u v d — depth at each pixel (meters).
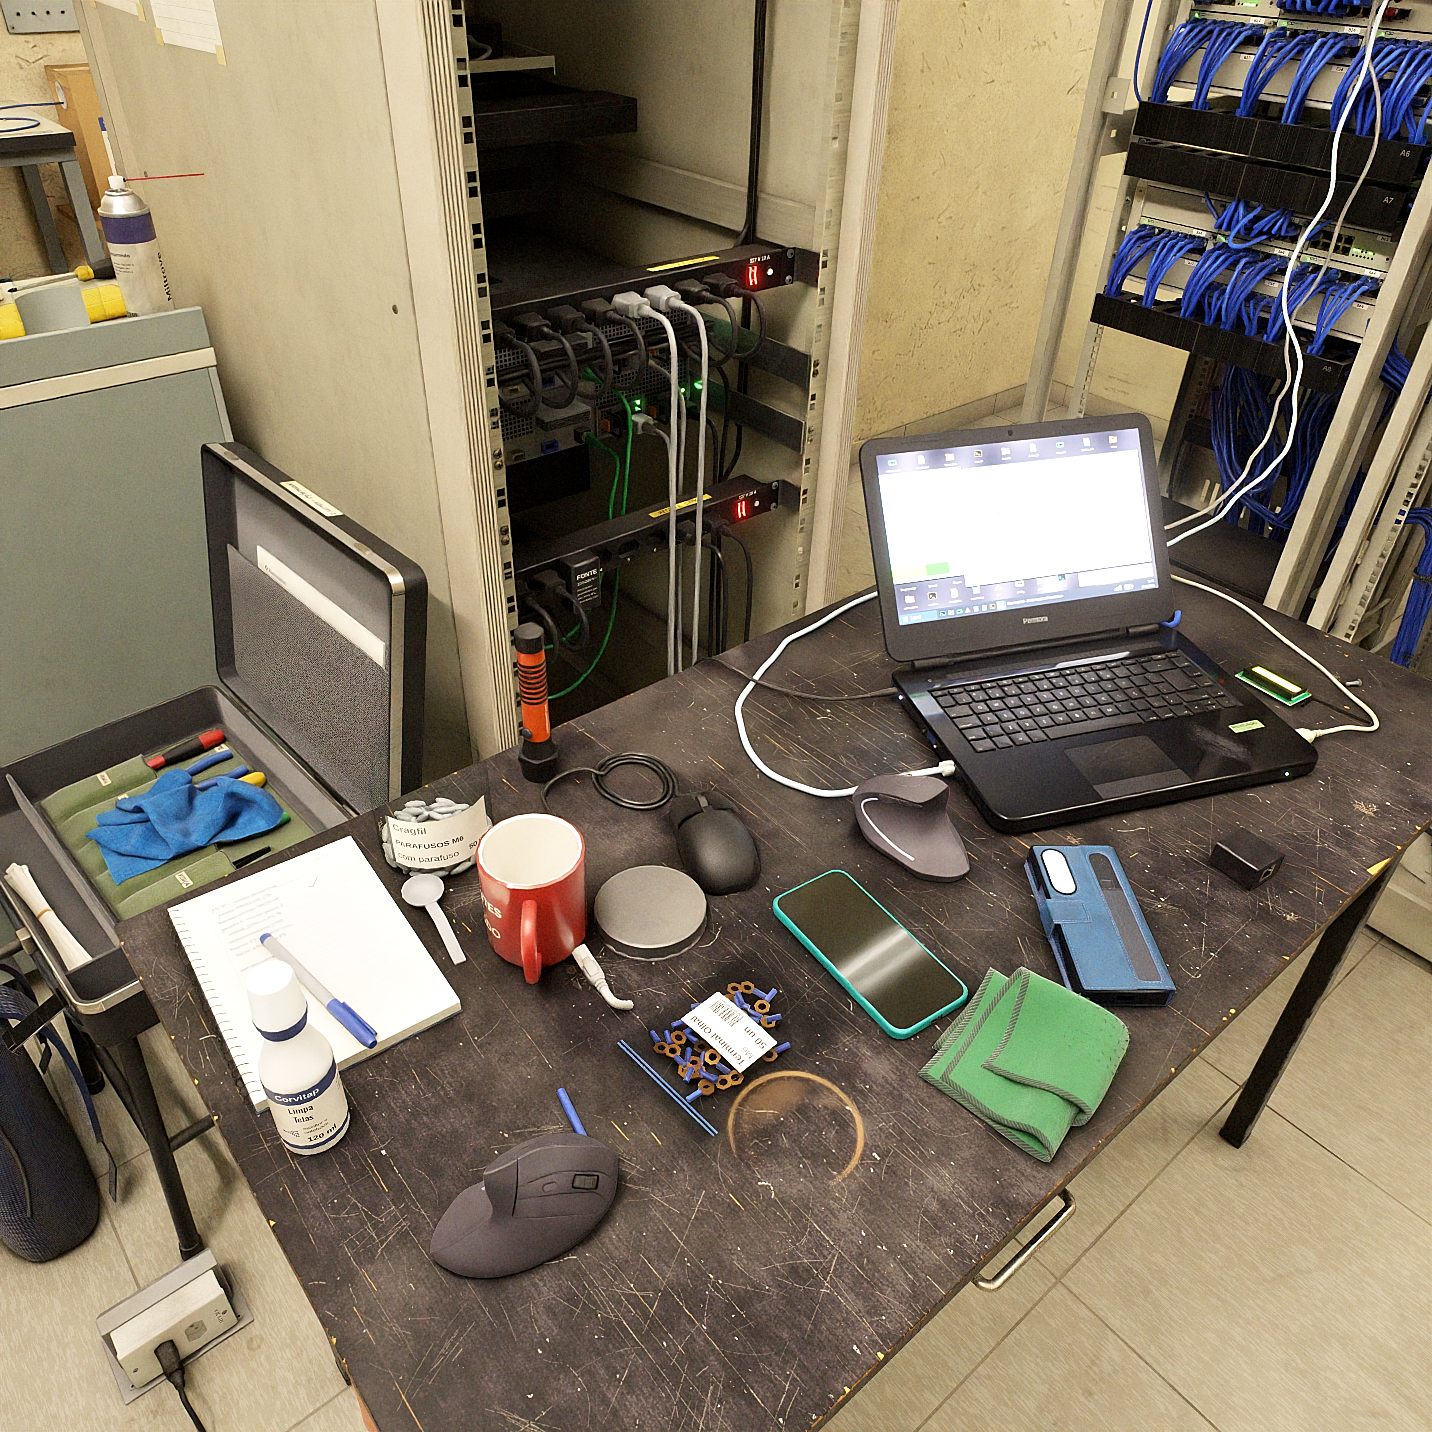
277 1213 0.687
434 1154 0.721
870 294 3.101
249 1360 1.314
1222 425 2.168
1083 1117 0.740
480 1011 0.813
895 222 3.030
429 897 0.900
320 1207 0.690
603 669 2.246
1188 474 2.560
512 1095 0.757
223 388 1.640
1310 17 1.580
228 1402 1.277
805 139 1.344
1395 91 1.470
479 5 1.752
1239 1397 1.309
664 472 1.828
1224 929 0.896
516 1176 0.637
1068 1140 0.741
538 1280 0.658
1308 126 1.602
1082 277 3.609
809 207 1.365
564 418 1.411
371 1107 0.747
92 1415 1.263
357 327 1.189
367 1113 0.743
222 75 1.221
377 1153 0.720
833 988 0.838
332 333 1.247
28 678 1.482
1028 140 3.222
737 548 1.750
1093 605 1.195
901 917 0.897
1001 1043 0.787
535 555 1.370
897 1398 1.298
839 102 1.234
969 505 1.159
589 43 1.584
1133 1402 1.301
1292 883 0.940
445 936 0.859
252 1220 1.450
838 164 1.276
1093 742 1.054
